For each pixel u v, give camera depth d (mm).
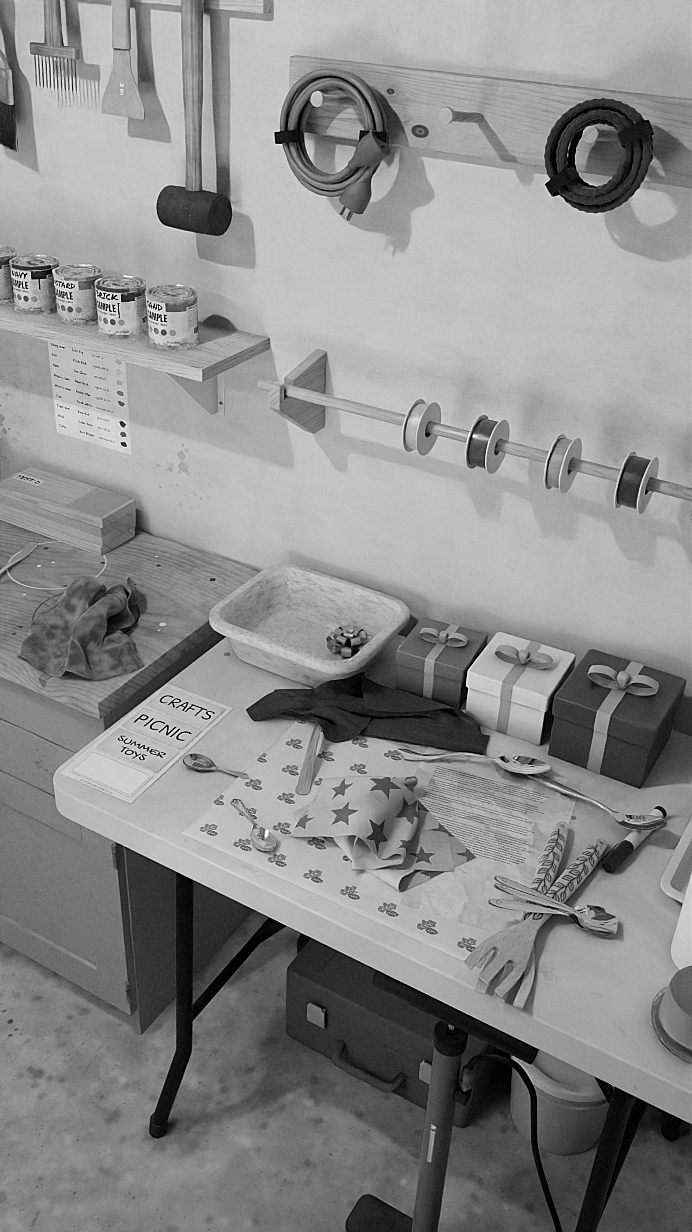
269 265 1652
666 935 1293
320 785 1470
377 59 1434
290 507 1835
